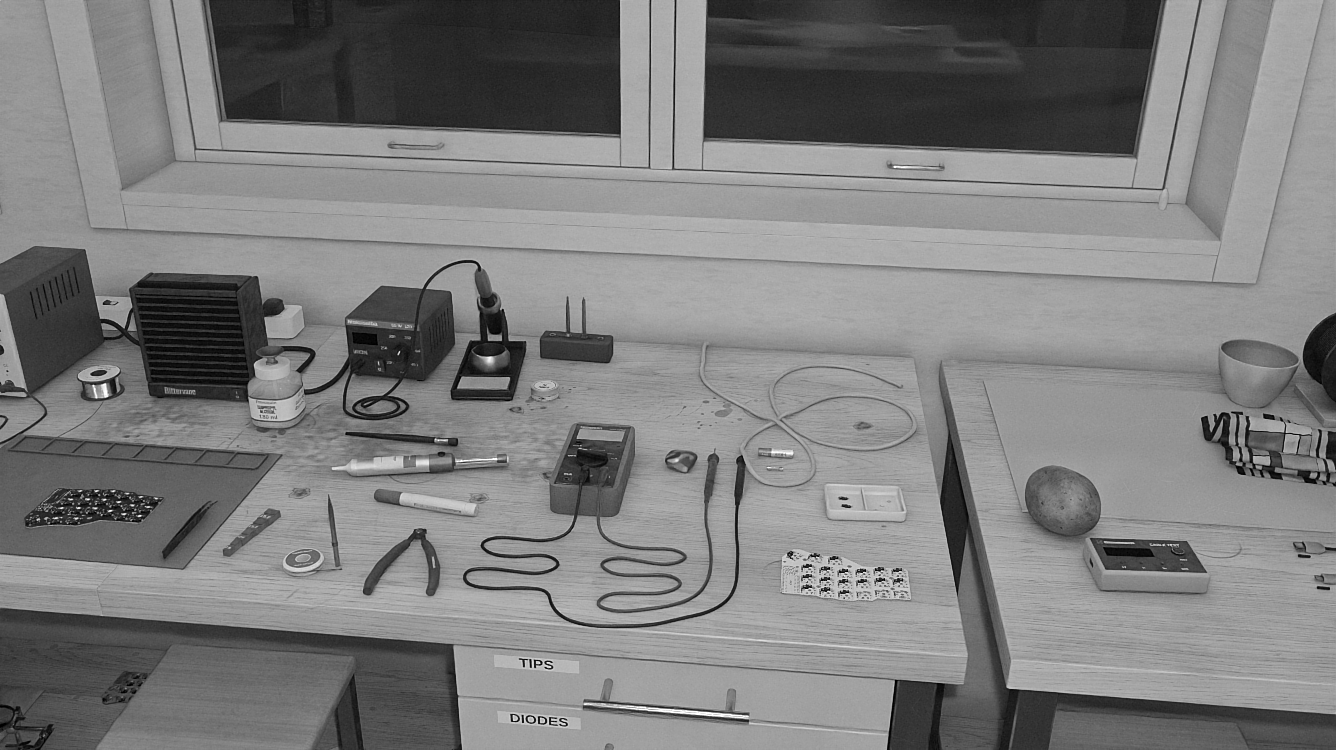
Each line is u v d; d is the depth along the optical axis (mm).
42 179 1808
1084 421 1582
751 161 1849
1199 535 1339
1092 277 1698
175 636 2169
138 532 1312
